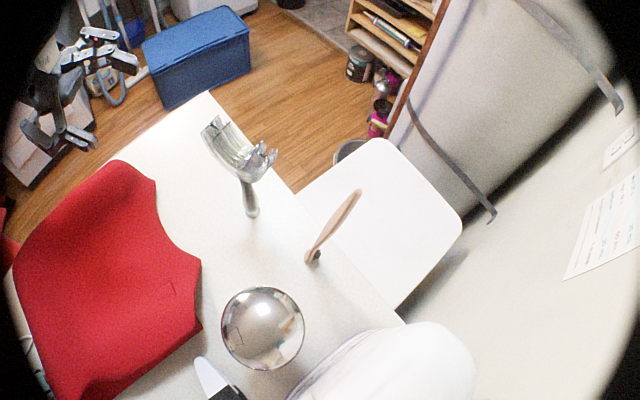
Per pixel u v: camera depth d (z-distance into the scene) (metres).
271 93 1.656
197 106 0.482
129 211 0.382
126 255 0.360
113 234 0.364
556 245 0.334
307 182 1.465
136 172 0.394
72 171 1.322
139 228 0.380
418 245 0.736
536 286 0.310
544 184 0.599
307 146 1.542
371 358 0.189
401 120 1.097
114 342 0.274
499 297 0.394
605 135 0.365
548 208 0.467
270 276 0.392
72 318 0.294
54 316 0.282
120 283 0.341
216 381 0.308
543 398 0.149
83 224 0.339
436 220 0.769
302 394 0.244
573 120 0.698
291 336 0.240
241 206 0.423
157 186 0.418
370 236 0.731
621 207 0.208
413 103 0.977
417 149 1.043
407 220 0.759
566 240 0.313
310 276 0.398
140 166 0.427
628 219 0.182
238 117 1.567
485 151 0.826
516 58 0.534
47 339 0.254
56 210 0.313
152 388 0.308
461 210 1.195
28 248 0.278
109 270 0.345
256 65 1.738
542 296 0.278
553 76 0.499
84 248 0.339
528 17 0.433
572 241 0.293
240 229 0.410
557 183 0.507
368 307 0.391
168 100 1.480
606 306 0.151
